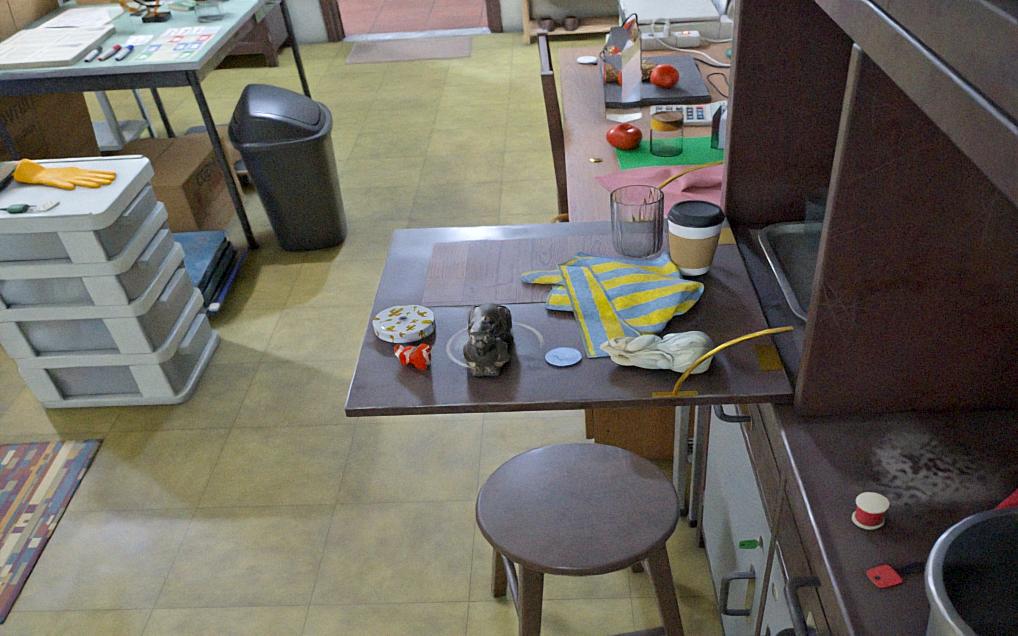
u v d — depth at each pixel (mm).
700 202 1162
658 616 1769
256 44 4765
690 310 1126
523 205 3307
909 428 947
